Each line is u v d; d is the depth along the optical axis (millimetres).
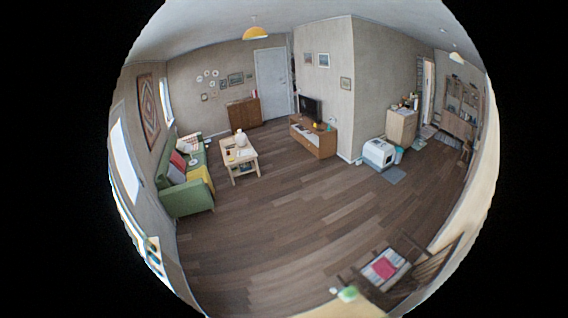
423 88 3804
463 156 2960
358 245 1818
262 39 4258
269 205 2513
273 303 1169
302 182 2931
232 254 1738
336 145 3492
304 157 3561
